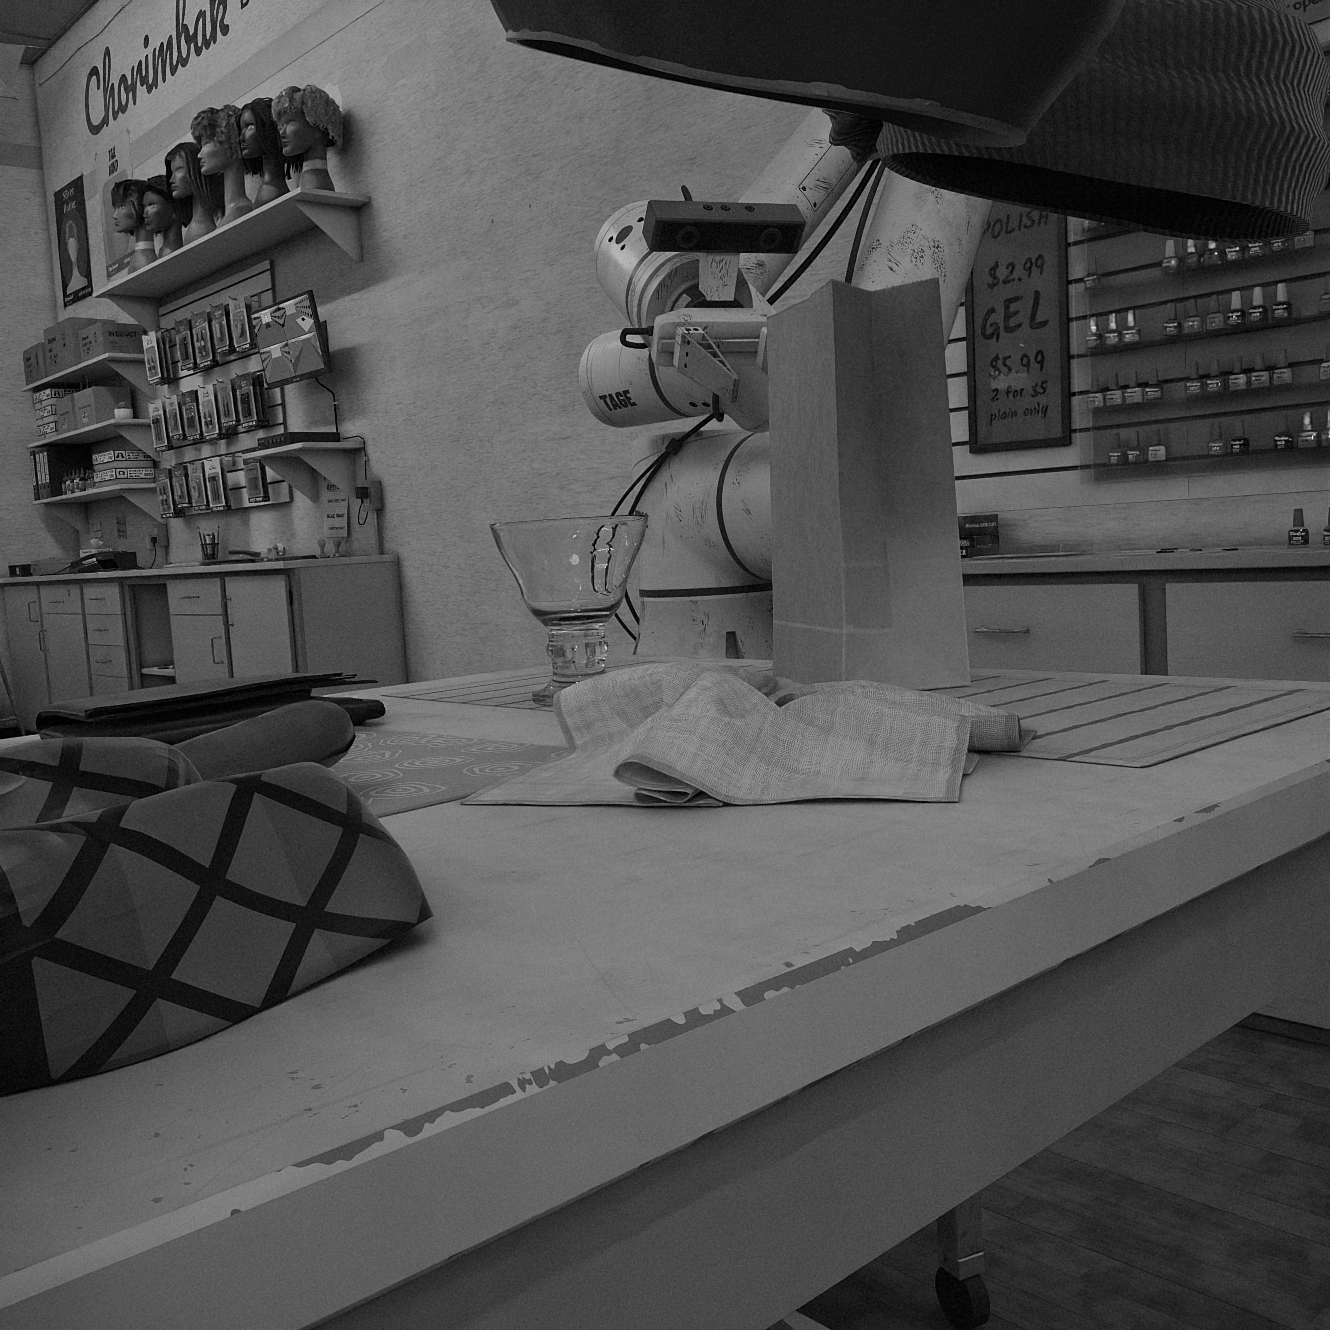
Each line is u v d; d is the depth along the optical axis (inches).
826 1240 13.63
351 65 183.61
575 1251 11.37
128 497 243.59
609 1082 10.48
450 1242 9.50
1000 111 16.15
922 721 21.55
